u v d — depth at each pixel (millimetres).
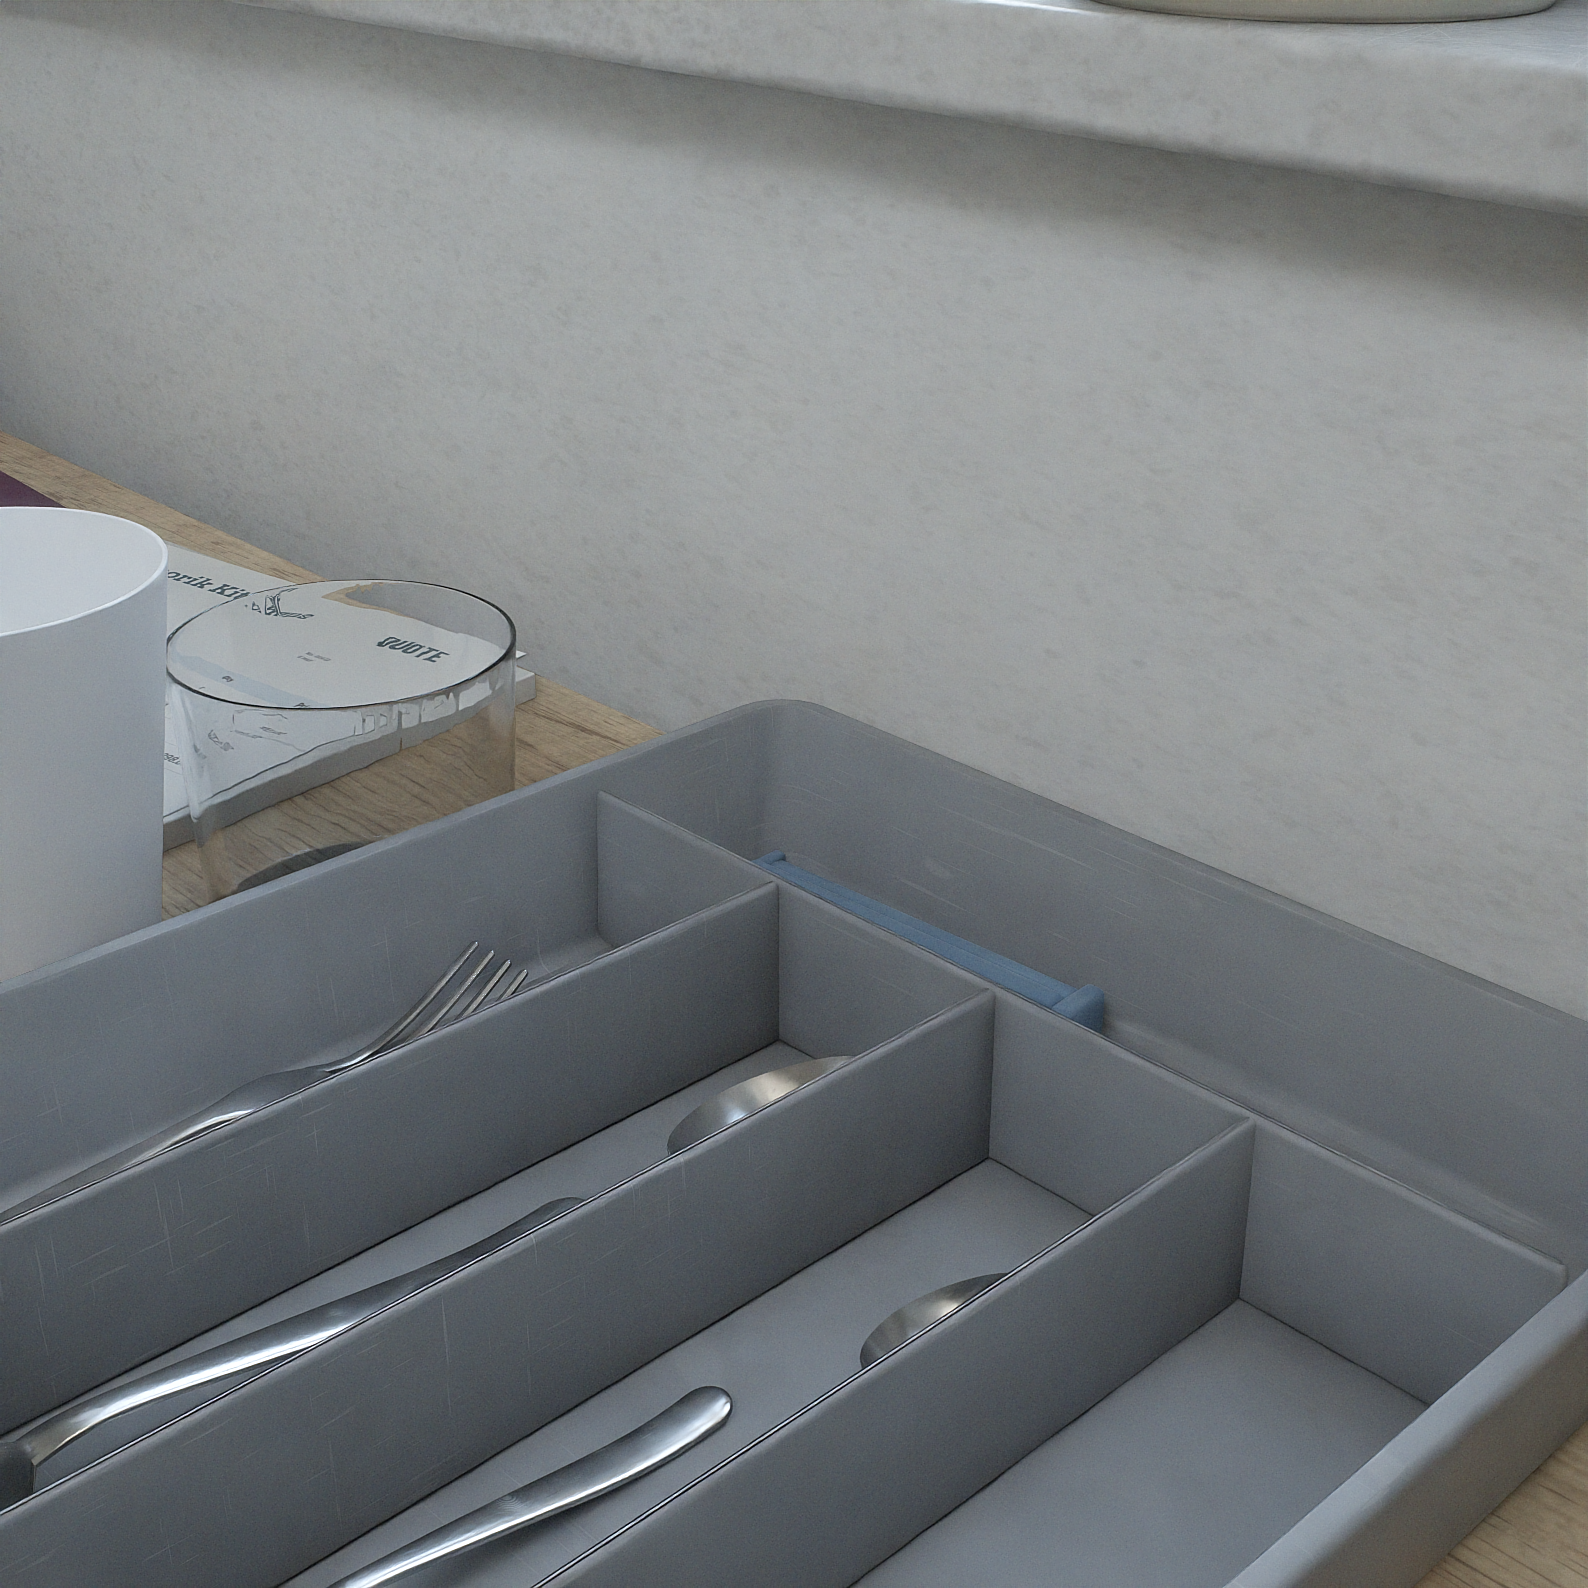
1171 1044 535
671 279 723
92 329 1030
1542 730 539
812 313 680
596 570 801
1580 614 523
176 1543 361
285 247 887
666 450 751
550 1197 482
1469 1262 405
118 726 495
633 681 805
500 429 818
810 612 723
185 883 619
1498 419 523
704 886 543
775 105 664
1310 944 500
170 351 982
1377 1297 424
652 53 645
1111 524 619
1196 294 574
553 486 804
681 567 764
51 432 1095
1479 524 535
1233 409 577
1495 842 559
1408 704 565
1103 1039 459
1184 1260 429
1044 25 541
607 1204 410
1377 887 590
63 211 1015
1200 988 526
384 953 536
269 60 855
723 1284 441
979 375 638
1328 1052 503
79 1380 422
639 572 783
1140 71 524
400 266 833
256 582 807
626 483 773
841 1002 517
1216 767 618
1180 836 635
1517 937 563
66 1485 343
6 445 992
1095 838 539
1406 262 528
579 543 803
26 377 1097
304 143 854
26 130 1018
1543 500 521
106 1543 351
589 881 576
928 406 656
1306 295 550
